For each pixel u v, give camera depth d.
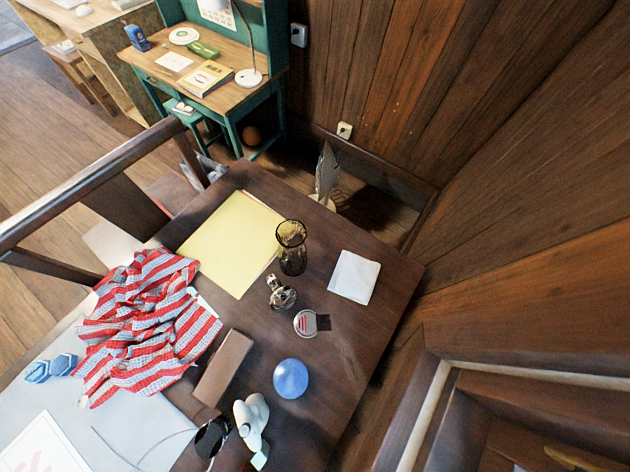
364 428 0.456
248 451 0.482
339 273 0.647
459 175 1.196
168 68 1.305
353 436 0.521
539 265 0.320
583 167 0.354
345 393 0.533
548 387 0.244
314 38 1.188
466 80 0.950
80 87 1.922
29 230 0.482
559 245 0.307
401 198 1.675
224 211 0.723
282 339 0.578
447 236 0.775
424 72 1.017
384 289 0.640
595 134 0.373
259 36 1.319
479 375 0.341
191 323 0.570
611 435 0.189
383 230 1.602
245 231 0.696
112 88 1.764
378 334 0.590
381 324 0.601
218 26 1.435
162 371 0.514
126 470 0.460
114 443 0.477
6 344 1.225
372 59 1.101
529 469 0.273
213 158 1.829
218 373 0.513
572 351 0.194
